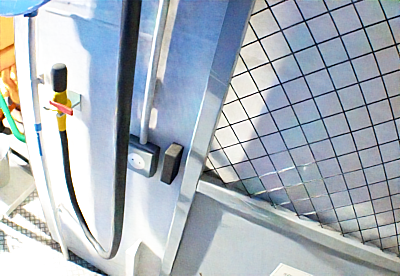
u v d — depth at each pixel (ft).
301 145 1.977
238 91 2.041
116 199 1.859
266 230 2.500
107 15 2.065
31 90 2.554
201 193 2.533
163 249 3.465
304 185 2.123
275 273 2.787
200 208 2.641
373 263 2.224
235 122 2.181
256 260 2.777
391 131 1.759
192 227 2.833
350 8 1.475
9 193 5.220
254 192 2.470
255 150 2.247
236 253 2.820
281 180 2.176
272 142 2.157
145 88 2.305
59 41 2.360
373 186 2.023
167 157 2.376
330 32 1.601
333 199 2.220
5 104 5.008
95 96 2.543
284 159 2.196
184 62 2.067
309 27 1.635
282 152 2.170
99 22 2.110
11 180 5.464
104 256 2.736
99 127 2.732
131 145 2.515
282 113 2.008
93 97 2.559
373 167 1.947
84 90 2.555
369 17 1.456
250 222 2.515
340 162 2.032
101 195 3.332
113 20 2.072
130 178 2.956
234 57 1.760
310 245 2.417
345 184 1.990
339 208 2.243
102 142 2.828
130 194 3.100
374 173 1.967
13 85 4.872
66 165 2.906
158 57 2.058
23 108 3.076
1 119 5.576
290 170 2.227
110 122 2.643
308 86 1.732
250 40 1.817
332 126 1.916
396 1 1.332
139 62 2.196
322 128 1.953
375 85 1.655
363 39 1.541
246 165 2.352
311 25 1.624
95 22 2.121
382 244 2.270
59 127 2.609
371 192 2.056
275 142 2.148
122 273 4.366
